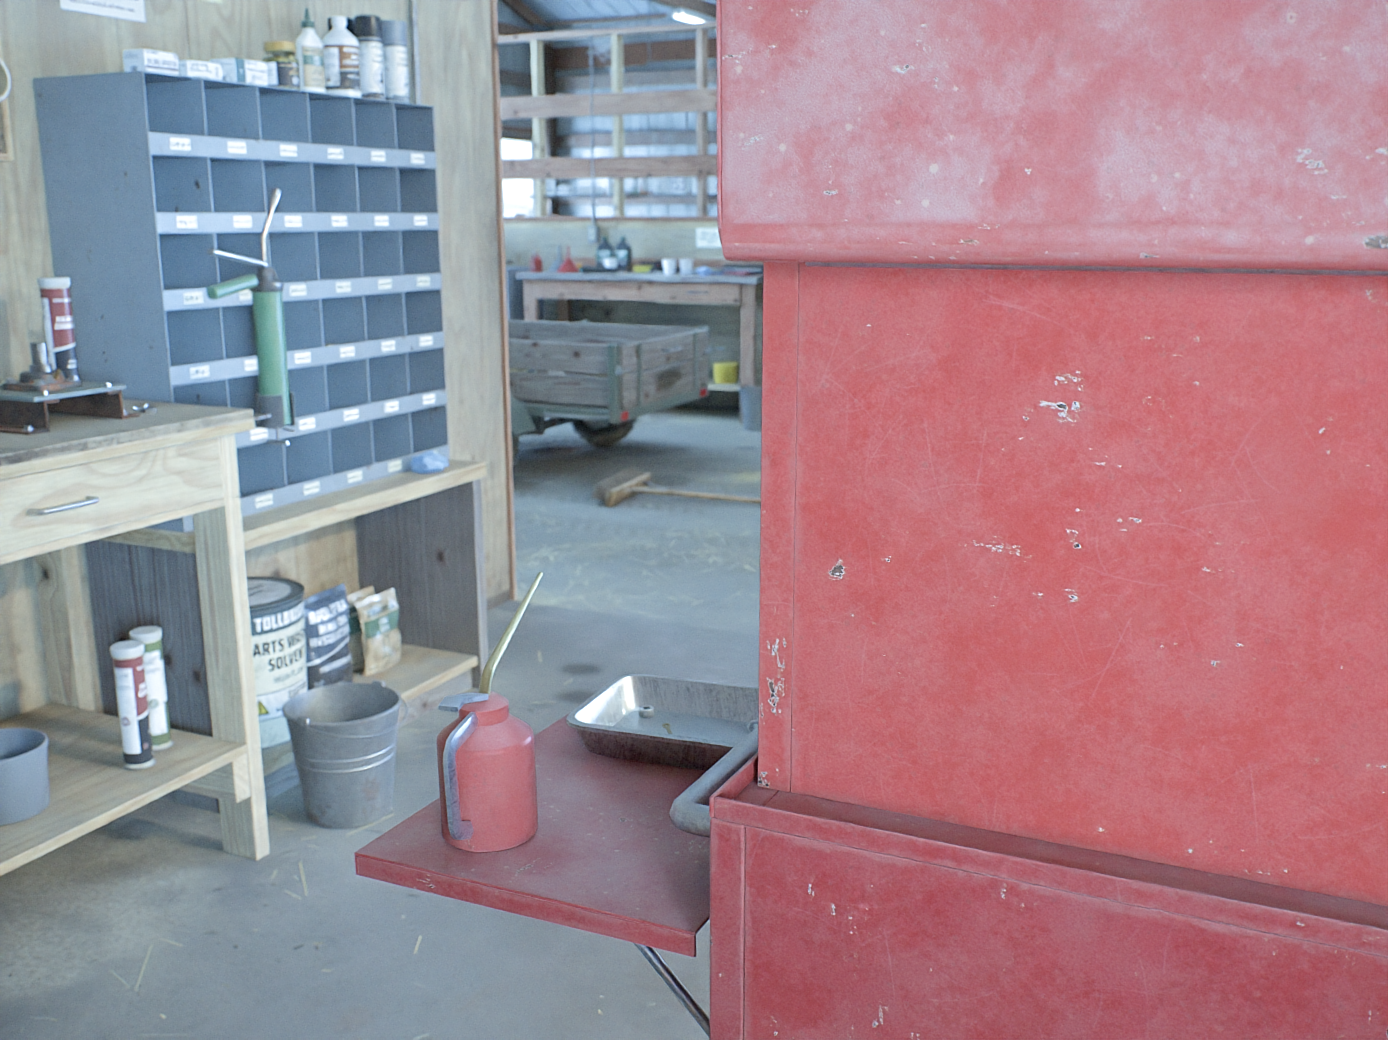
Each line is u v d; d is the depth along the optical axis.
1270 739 0.752
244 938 2.332
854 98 0.705
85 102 2.557
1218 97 0.630
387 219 3.168
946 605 0.818
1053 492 0.775
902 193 0.705
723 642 3.961
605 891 0.976
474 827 1.032
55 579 2.696
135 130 2.517
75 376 2.294
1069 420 0.762
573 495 6.060
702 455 7.075
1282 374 0.709
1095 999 0.768
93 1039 2.044
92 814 2.257
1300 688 0.739
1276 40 0.614
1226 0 0.619
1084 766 0.802
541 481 6.382
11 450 2.015
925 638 0.829
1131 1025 0.762
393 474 3.287
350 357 3.097
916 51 0.685
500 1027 2.076
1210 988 0.737
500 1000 2.148
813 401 0.828
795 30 0.710
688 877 0.995
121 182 2.561
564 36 8.629
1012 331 0.766
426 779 2.995
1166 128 0.643
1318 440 0.708
